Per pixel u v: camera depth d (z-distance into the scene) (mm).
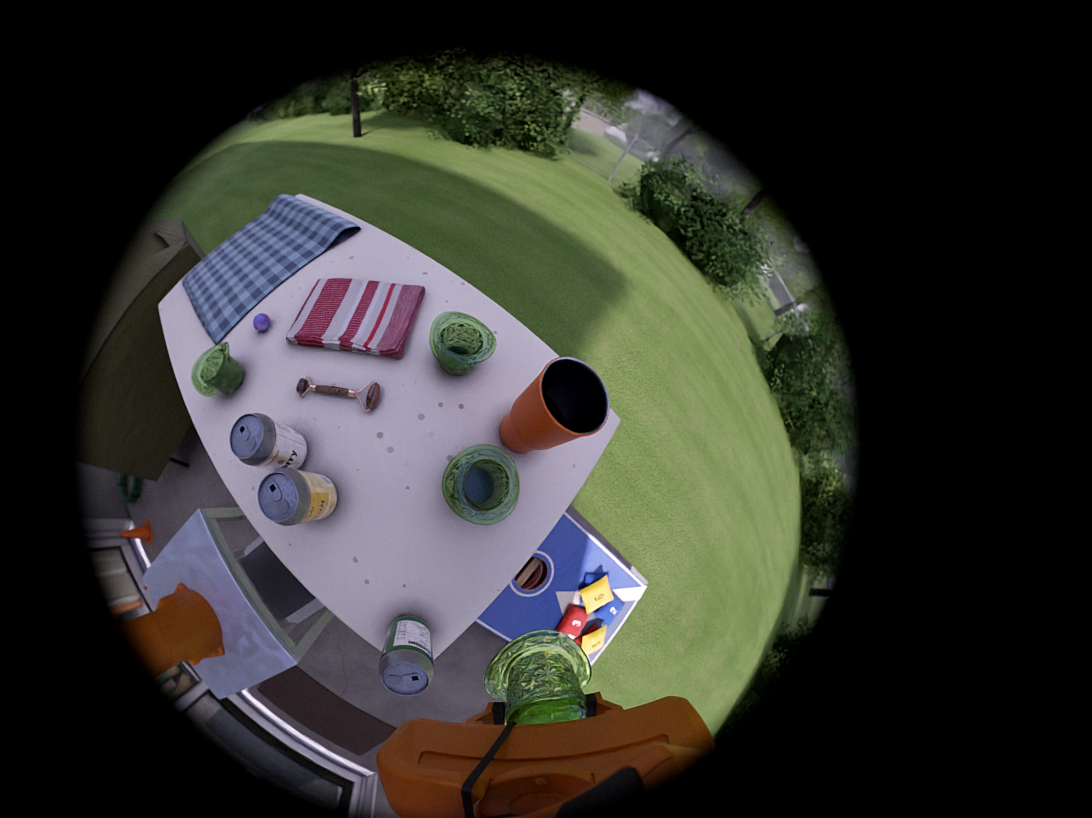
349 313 386
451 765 65
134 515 676
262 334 361
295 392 354
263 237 400
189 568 281
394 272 430
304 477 242
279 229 412
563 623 876
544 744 74
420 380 391
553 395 327
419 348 403
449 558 345
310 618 858
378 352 377
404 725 100
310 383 361
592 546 988
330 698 750
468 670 920
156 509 748
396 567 330
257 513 305
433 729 99
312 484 253
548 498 387
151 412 494
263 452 228
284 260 394
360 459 352
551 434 251
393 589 322
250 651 274
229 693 221
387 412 373
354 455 352
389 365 388
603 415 241
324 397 361
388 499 348
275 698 669
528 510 377
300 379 344
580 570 958
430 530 349
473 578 344
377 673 848
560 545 967
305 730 644
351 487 342
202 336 334
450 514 358
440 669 903
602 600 882
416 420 378
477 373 410
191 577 278
